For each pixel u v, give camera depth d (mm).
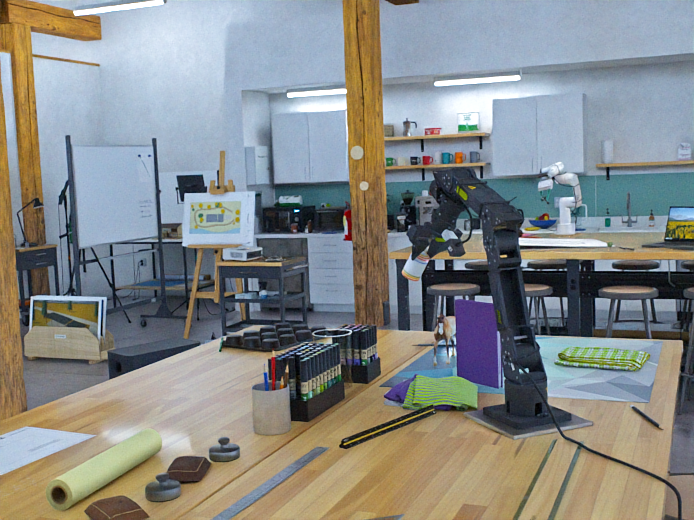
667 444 1756
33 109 10127
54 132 10554
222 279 7477
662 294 5962
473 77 8916
